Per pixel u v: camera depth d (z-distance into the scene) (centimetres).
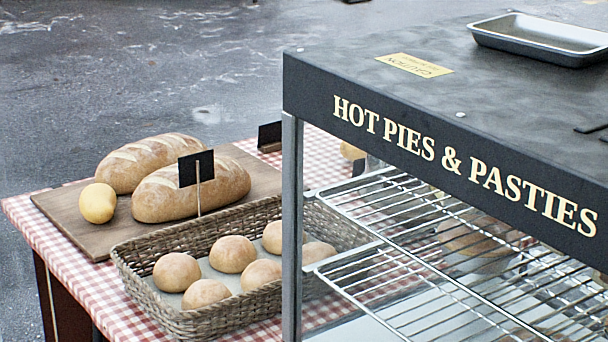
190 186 162.5
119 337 132.0
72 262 152.8
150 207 160.5
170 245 150.1
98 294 143.2
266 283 138.7
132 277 134.9
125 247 144.4
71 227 161.4
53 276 191.0
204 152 153.9
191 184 154.7
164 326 133.2
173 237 150.0
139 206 161.3
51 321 194.9
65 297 194.8
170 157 175.9
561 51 88.2
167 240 149.6
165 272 141.0
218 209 168.8
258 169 186.9
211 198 165.4
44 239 160.6
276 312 137.7
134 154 173.3
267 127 198.0
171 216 162.1
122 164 171.8
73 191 175.9
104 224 162.6
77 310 197.9
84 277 148.1
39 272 188.5
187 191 162.0
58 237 161.3
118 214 166.5
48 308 193.3
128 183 171.9
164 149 176.0
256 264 141.4
